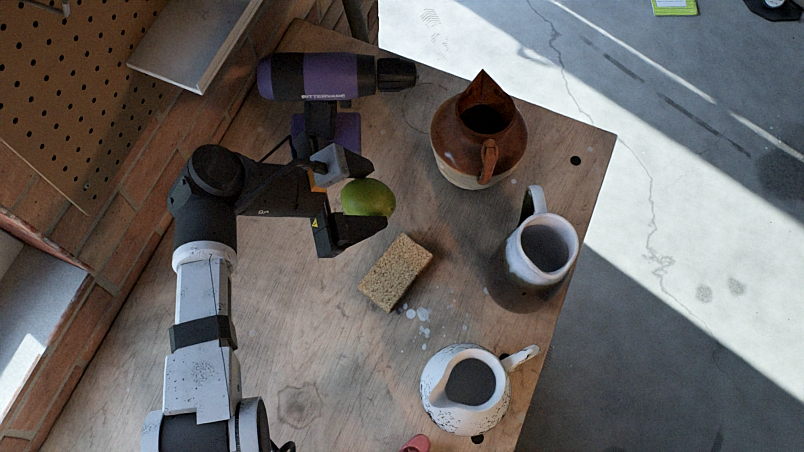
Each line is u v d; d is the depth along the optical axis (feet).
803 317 6.131
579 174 3.440
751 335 6.057
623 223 6.462
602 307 6.134
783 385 5.885
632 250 6.356
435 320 3.130
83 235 2.610
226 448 1.595
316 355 3.056
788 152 6.808
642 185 6.625
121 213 2.819
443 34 7.284
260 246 3.254
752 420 5.763
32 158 2.030
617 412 5.772
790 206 6.570
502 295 2.966
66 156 2.189
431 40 7.250
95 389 2.974
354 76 2.680
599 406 5.789
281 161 3.434
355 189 2.516
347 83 2.684
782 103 7.039
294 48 3.707
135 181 2.828
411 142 3.492
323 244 2.295
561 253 2.960
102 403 2.951
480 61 7.157
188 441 1.595
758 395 5.847
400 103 3.582
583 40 7.295
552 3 7.484
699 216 6.508
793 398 5.842
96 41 2.110
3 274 2.752
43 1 1.823
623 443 5.672
